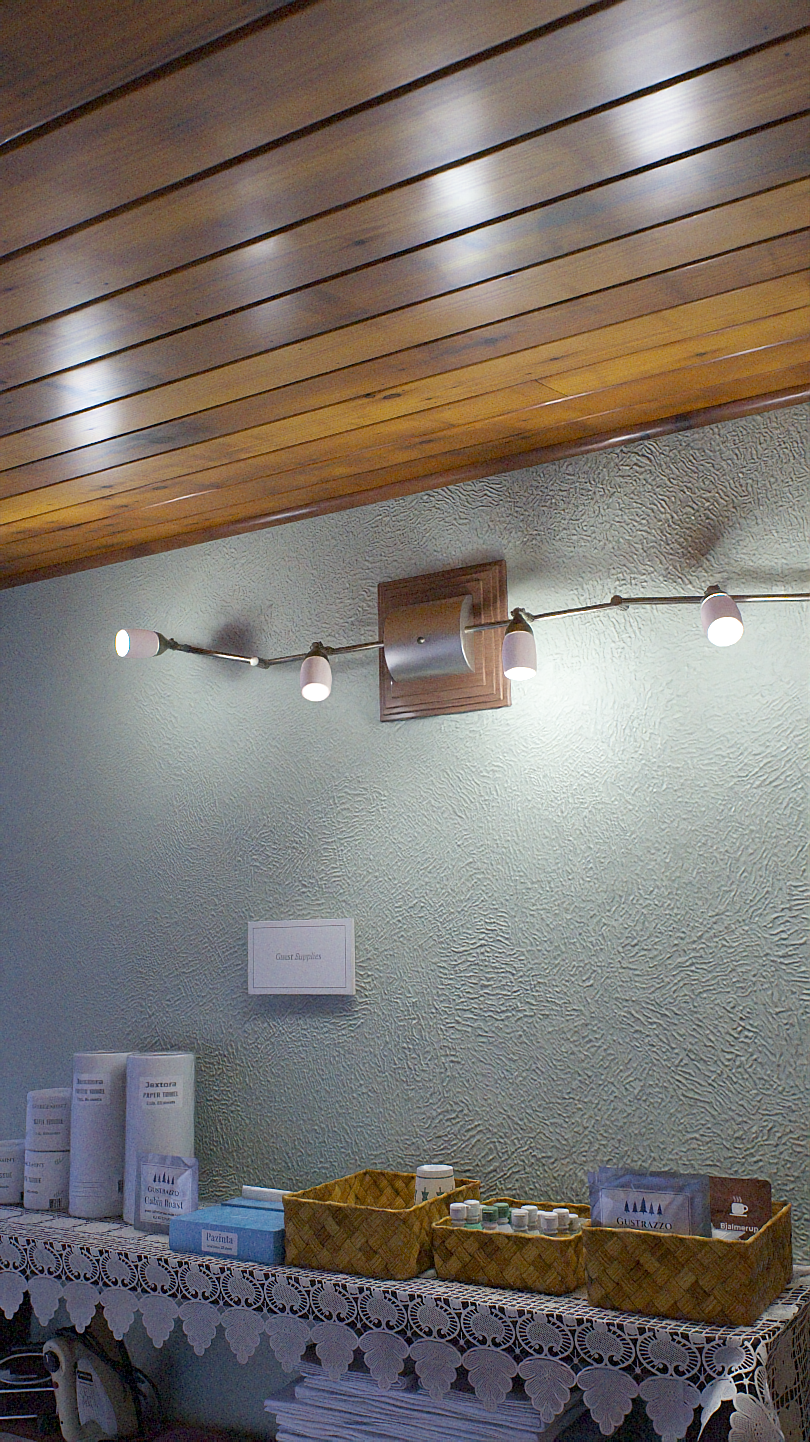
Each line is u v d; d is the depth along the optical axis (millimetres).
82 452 1739
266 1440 2086
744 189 1104
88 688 2567
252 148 919
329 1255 1756
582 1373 1509
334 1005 2145
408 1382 1662
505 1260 1657
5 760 2663
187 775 2393
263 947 2224
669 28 824
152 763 2445
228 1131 2219
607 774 1950
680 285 1341
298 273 1174
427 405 1711
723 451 1931
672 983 1847
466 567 2125
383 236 1111
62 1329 2066
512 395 1714
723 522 1913
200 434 1719
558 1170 1894
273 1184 2155
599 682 1980
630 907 1898
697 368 1692
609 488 2021
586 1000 1912
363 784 2181
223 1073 2244
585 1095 1891
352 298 1258
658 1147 1822
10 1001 2548
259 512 2341
